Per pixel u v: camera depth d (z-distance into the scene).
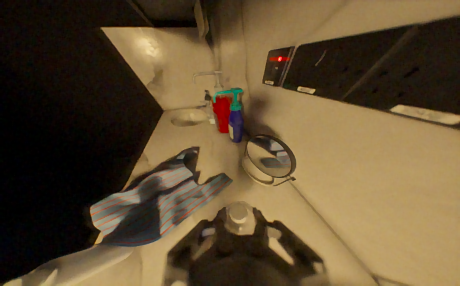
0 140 0.920
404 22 0.092
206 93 0.855
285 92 0.241
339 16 0.126
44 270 0.134
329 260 0.207
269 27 0.224
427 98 0.089
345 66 0.130
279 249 0.222
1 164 1.124
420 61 0.087
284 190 0.323
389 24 0.099
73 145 1.150
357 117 0.140
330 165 0.197
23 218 1.009
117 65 0.645
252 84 0.366
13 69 0.558
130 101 0.836
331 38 0.139
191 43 0.640
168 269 0.078
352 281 0.187
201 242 0.113
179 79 0.786
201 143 0.537
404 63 0.094
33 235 0.898
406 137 0.110
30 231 0.922
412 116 0.099
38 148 1.076
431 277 0.125
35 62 0.557
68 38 0.520
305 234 0.240
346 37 0.121
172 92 0.852
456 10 0.074
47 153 1.153
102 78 0.678
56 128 0.954
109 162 1.538
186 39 0.620
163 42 0.607
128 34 0.552
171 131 0.652
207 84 0.868
